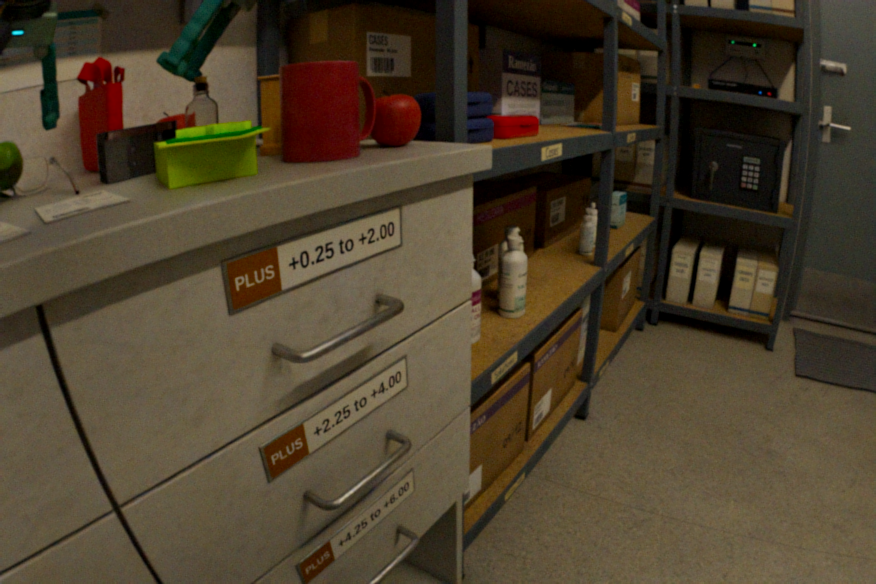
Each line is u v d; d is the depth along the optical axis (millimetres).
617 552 1053
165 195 338
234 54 797
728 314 2059
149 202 316
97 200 332
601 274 1408
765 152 1790
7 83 455
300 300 413
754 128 2093
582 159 2405
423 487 648
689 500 1195
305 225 403
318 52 831
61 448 238
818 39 1758
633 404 1661
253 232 359
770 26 1634
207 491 350
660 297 2199
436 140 685
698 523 1108
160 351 304
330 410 465
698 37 2100
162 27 658
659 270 2167
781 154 1752
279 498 422
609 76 1239
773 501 1131
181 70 423
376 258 488
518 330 1043
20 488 208
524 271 1071
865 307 2031
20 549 201
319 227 417
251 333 374
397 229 504
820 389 1631
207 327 337
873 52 1657
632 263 1927
